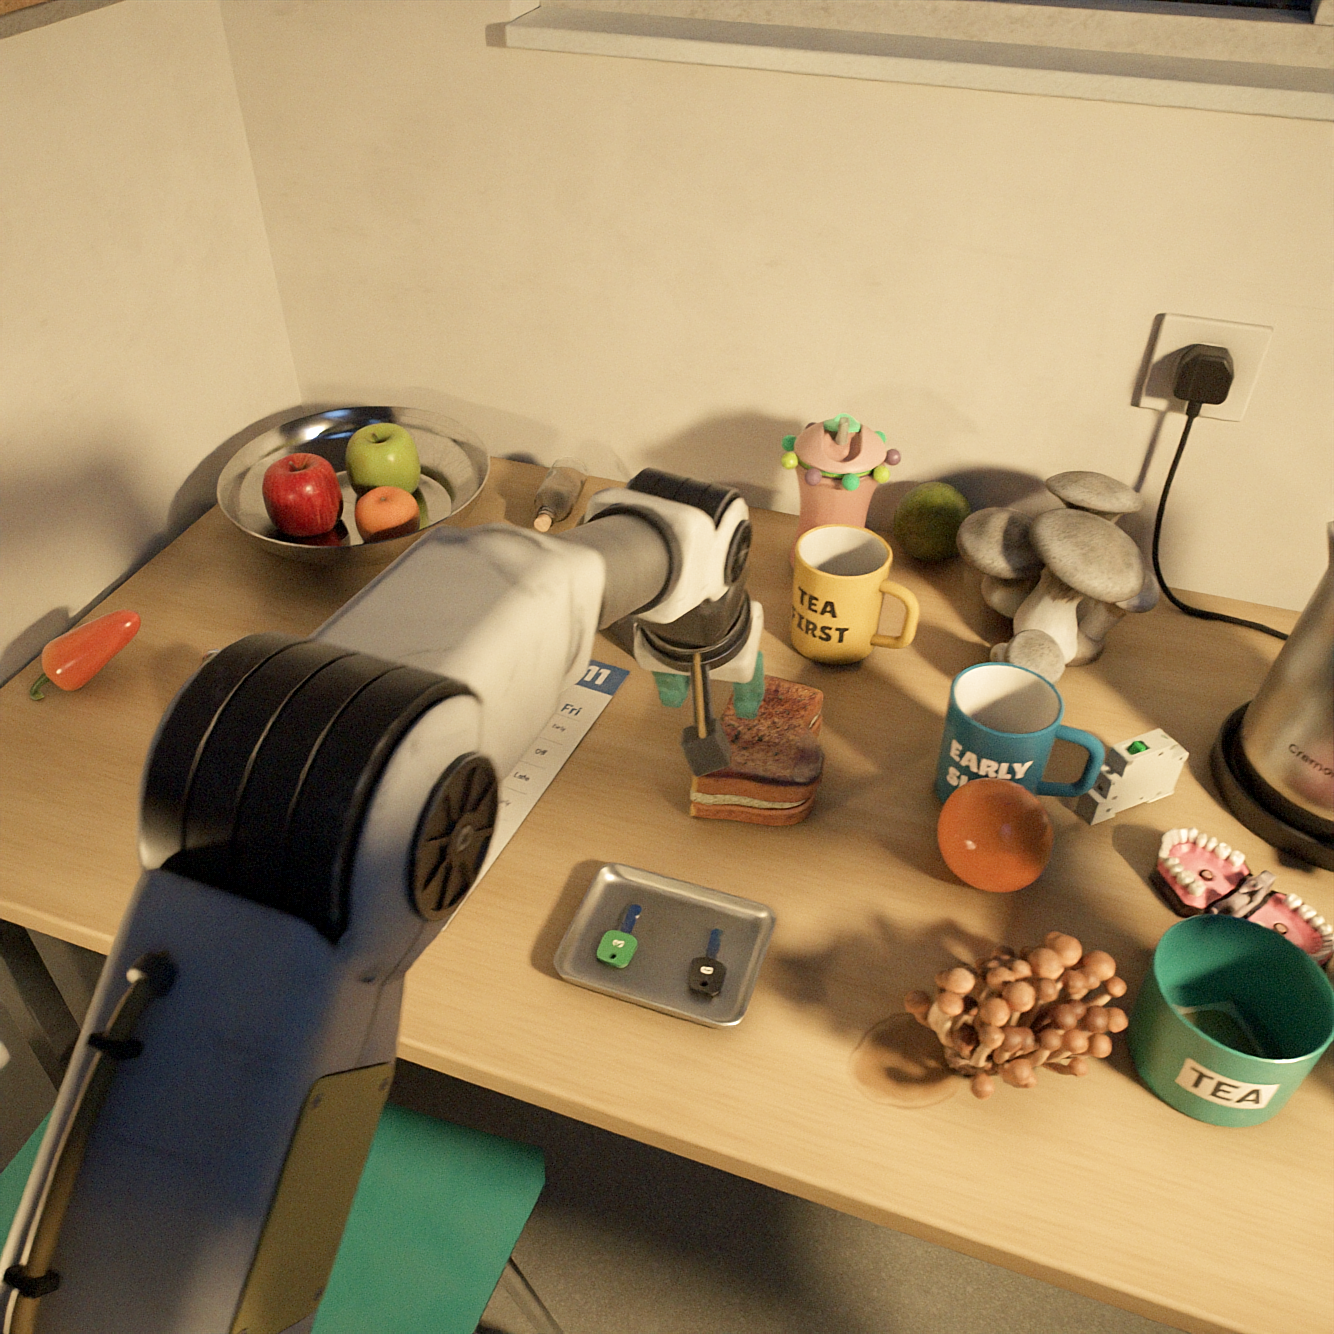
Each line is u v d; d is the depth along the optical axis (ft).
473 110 3.533
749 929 2.636
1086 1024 2.252
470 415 4.225
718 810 2.867
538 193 3.622
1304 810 2.760
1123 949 2.603
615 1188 4.659
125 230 3.452
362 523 3.692
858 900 2.709
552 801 2.949
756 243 3.479
